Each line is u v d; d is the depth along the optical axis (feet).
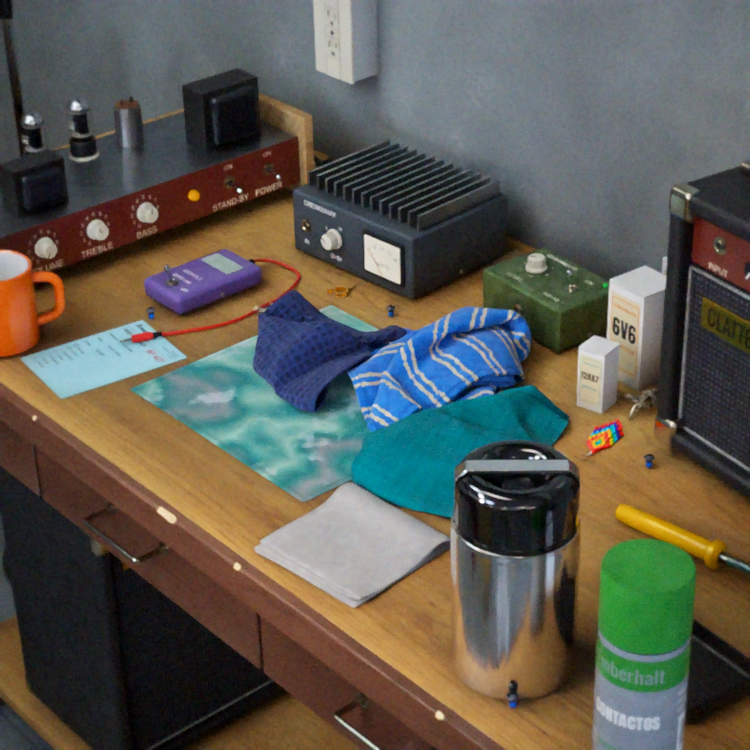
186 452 5.708
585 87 6.418
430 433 5.612
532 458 4.516
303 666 5.379
